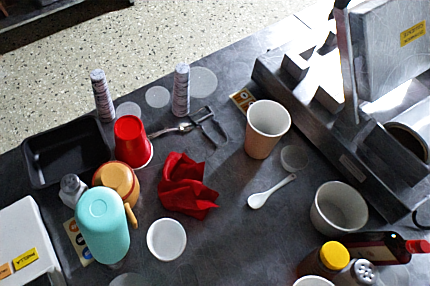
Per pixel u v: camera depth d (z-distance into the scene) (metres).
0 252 0.725
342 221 0.800
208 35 2.387
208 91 1.031
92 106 2.086
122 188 0.771
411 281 0.726
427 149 0.688
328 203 0.825
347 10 0.669
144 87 1.051
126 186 0.774
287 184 0.857
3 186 0.887
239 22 2.447
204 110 0.989
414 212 0.770
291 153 0.899
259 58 0.969
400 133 0.776
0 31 2.198
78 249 0.790
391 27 0.703
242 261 0.762
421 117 0.715
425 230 0.782
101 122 0.985
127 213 0.762
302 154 0.902
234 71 1.071
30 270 0.703
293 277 0.740
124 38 2.405
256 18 2.463
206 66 1.087
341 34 0.694
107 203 0.582
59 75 2.238
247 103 0.999
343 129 0.810
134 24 2.482
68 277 0.759
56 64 2.294
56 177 0.894
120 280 0.751
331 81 0.913
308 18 1.191
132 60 2.285
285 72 0.937
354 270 0.660
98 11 2.580
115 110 1.007
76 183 0.784
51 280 0.656
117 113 0.993
